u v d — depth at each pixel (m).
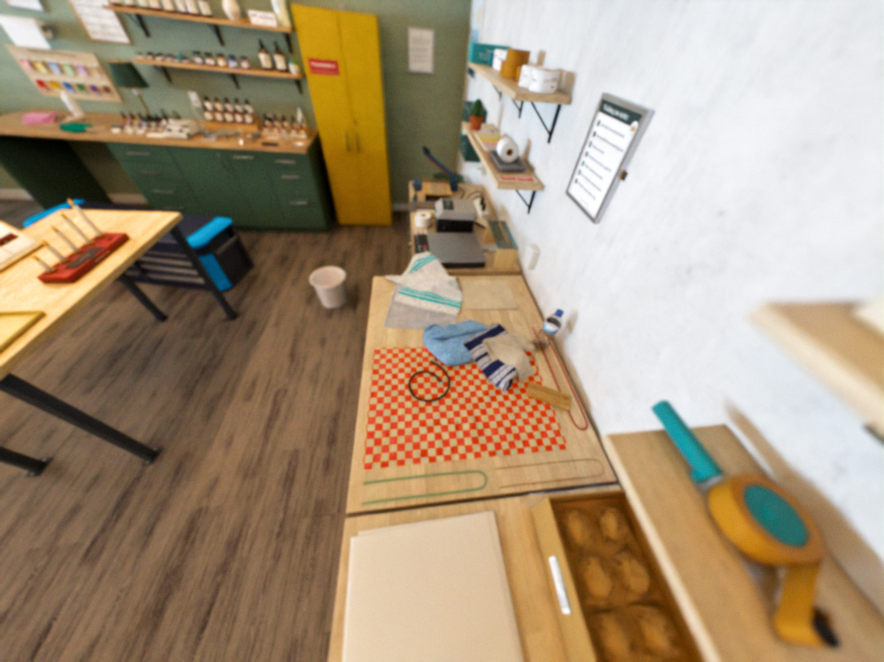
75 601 1.210
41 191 2.737
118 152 2.509
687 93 0.639
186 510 1.441
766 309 0.293
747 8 0.528
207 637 1.169
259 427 1.745
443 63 2.844
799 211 0.463
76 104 2.642
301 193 2.922
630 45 0.795
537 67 1.108
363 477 0.808
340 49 2.372
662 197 0.705
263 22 2.394
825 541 0.448
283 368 2.039
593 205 0.947
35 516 1.385
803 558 0.387
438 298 1.348
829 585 0.414
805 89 0.455
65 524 1.373
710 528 0.448
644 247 0.761
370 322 1.215
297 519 1.450
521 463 0.870
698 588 0.397
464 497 0.795
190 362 2.012
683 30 0.646
